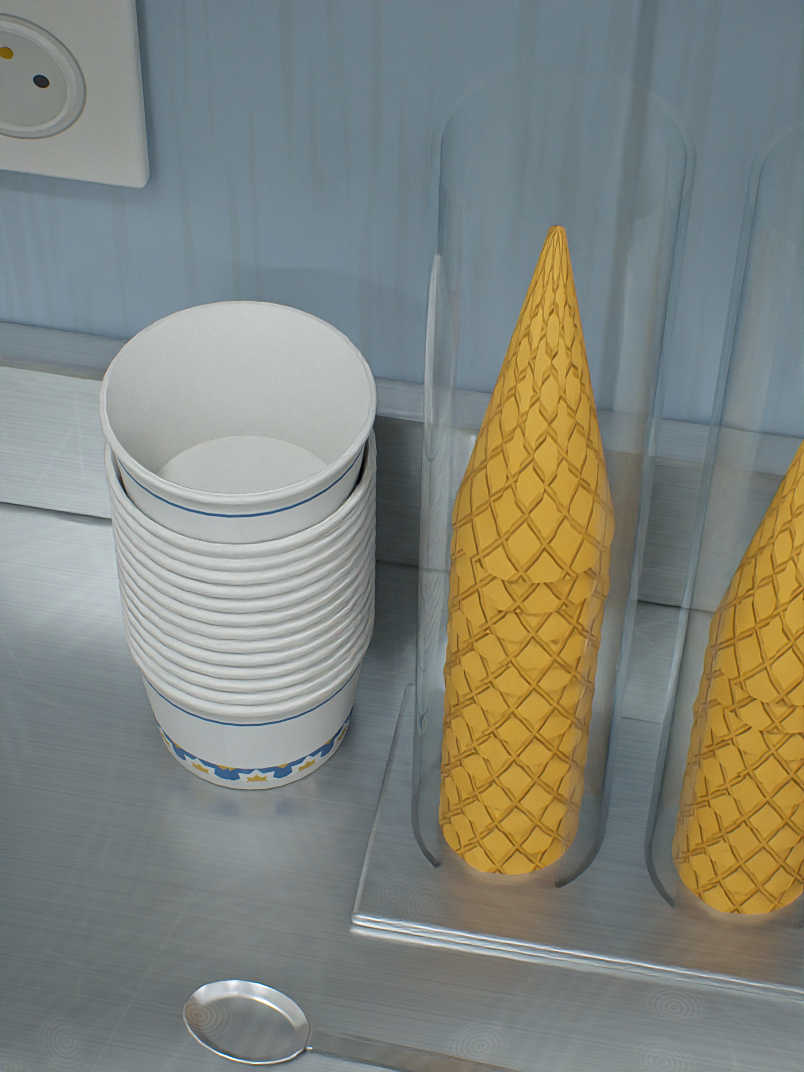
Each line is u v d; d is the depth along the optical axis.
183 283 0.868
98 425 0.896
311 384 0.796
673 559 0.892
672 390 0.862
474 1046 0.793
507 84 0.775
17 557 0.924
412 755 0.860
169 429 0.804
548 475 0.689
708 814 0.793
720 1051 0.794
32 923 0.820
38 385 0.886
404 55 0.774
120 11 0.766
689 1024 0.800
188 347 0.789
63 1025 0.796
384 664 0.894
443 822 0.838
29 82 0.794
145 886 0.830
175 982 0.807
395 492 0.893
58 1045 0.791
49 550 0.926
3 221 0.861
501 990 0.807
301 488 0.734
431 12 0.760
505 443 0.687
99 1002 0.801
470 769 0.793
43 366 0.879
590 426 0.688
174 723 0.836
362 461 0.787
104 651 0.895
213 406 0.808
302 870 0.836
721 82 0.759
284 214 0.834
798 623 0.713
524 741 0.772
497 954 0.816
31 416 0.899
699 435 0.861
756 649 0.725
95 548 0.927
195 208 0.840
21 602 0.909
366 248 0.839
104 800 0.853
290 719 0.821
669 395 0.864
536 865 0.829
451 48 0.769
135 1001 0.802
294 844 0.842
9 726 0.873
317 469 0.810
